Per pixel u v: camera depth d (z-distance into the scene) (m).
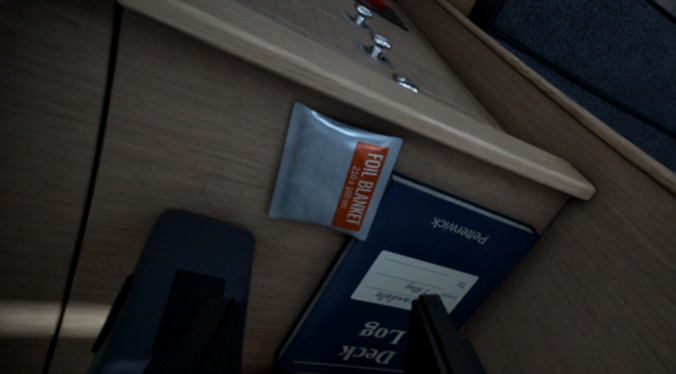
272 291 0.368
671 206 0.318
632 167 0.353
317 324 0.384
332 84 0.252
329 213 0.307
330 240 0.351
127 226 0.297
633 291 0.326
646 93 0.823
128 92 0.248
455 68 0.676
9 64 0.231
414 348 0.109
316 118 0.276
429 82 0.511
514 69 0.534
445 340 0.093
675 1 1.234
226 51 0.230
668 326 0.300
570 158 0.413
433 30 0.792
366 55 0.449
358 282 0.365
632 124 0.861
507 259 0.401
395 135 0.306
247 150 0.285
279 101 0.270
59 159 0.262
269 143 0.285
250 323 0.385
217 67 0.251
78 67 0.237
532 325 0.401
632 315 0.322
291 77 0.245
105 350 0.209
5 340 0.329
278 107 0.272
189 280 0.254
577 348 0.354
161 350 0.216
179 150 0.274
